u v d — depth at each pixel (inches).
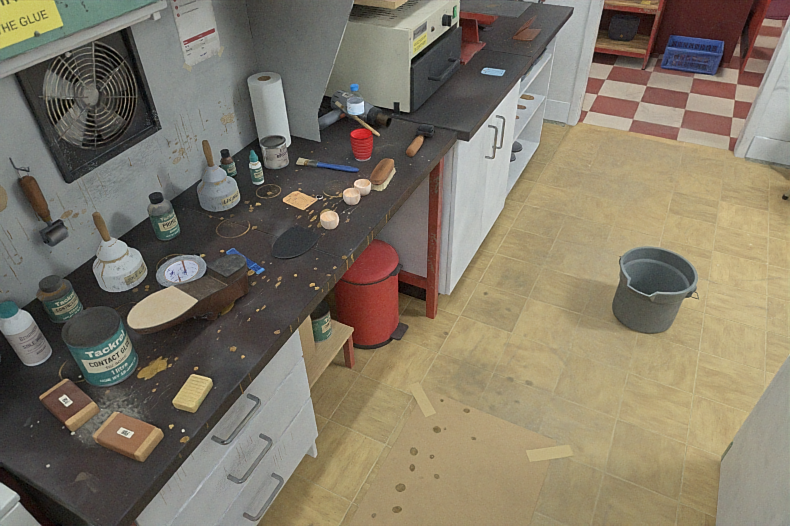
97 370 44.21
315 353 82.41
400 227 93.18
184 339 49.25
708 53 169.75
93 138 54.06
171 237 59.67
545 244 113.78
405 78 76.89
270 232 60.54
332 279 55.28
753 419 68.42
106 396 44.88
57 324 51.04
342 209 63.40
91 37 35.22
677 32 180.99
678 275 95.11
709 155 137.91
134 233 61.06
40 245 52.59
